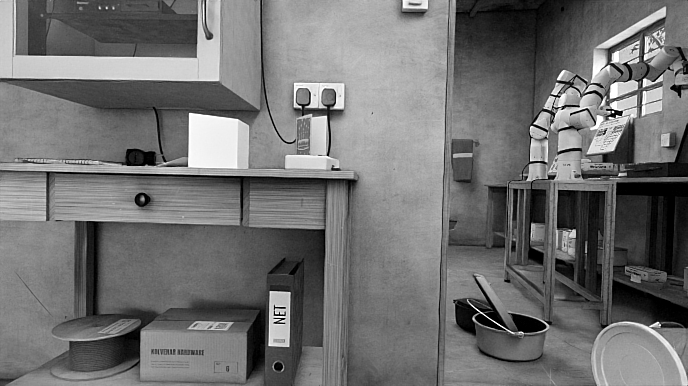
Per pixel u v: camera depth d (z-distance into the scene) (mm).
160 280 1628
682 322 2602
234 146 1155
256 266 1614
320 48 1583
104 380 1274
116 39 1505
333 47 1580
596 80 2665
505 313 1920
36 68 1165
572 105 2873
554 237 2470
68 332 1312
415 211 1583
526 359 1932
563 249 3977
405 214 1585
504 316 1913
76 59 1160
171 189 1085
